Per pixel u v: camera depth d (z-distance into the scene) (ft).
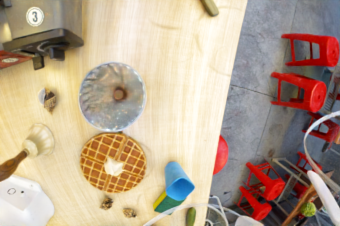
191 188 1.147
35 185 0.548
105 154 0.826
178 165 1.187
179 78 0.821
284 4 1.913
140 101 0.617
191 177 1.460
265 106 4.224
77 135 0.661
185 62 0.762
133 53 0.565
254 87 3.596
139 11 0.384
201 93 0.970
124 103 0.661
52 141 0.538
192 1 0.457
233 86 3.319
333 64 2.425
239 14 0.621
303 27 2.599
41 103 0.343
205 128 1.187
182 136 1.130
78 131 0.652
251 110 4.088
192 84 0.892
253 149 5.257
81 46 0.347
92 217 1.087
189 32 0.622
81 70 0.443
